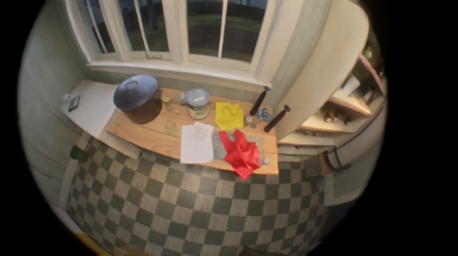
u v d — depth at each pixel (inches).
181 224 35.77
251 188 47.08
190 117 35.17
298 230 23.90
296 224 27.48
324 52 15.67
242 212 39.30
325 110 26.34
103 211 31.81
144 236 28.35
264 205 40.18
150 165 54.51
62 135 37.37
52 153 27.00
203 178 51.58
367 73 11.90
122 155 56.23
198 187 48.57
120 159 54.49
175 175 52.12
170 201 43.24
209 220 37.54
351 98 14.30
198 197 45.28
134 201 40.63
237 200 43.66
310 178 44.30
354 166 20.19
